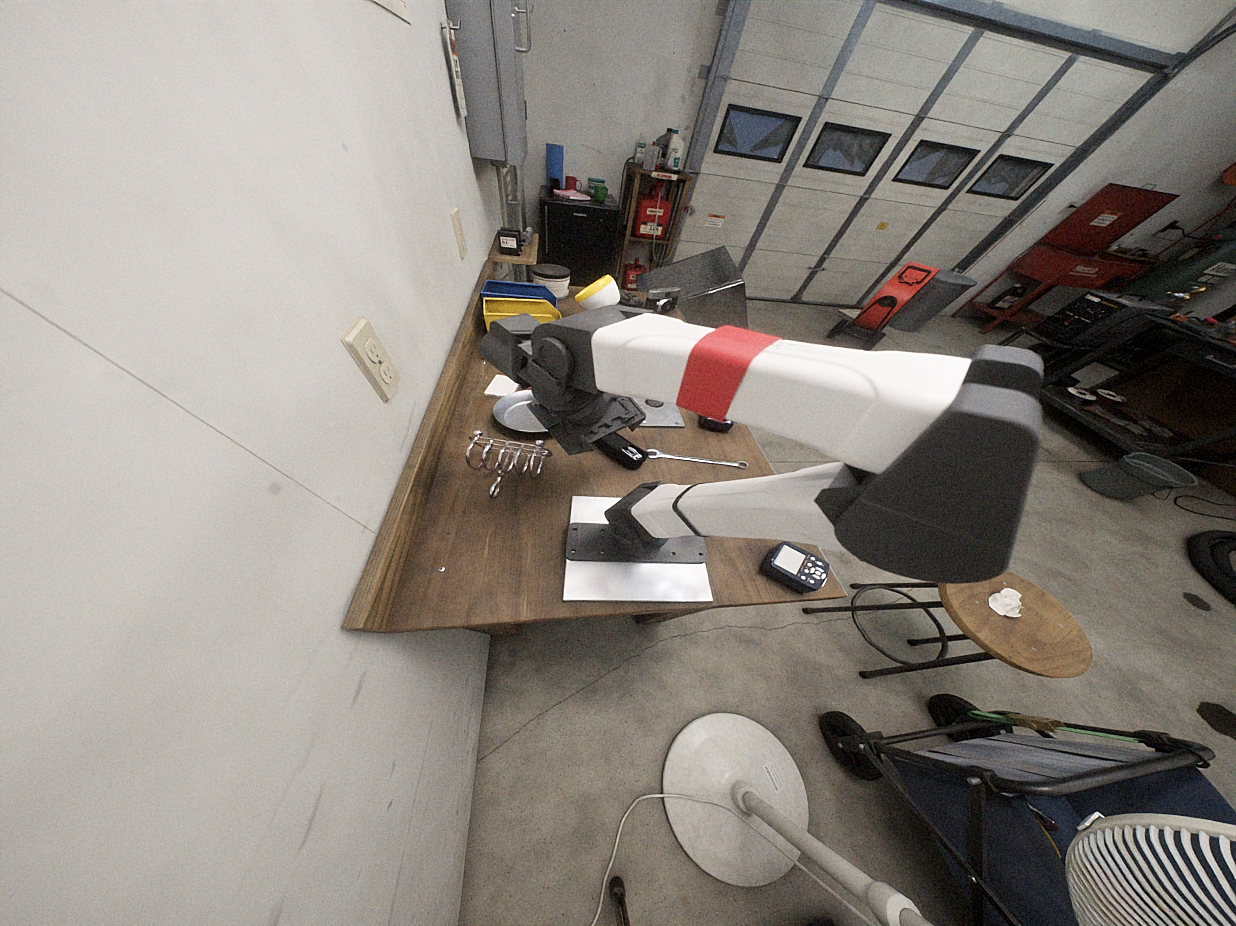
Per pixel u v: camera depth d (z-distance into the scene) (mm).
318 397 310
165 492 187
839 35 2056
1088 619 1445
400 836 468
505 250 1127
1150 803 724
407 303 501
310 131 301
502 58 748
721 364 178
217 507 216
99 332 160
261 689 248
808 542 229
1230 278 3449
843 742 963
